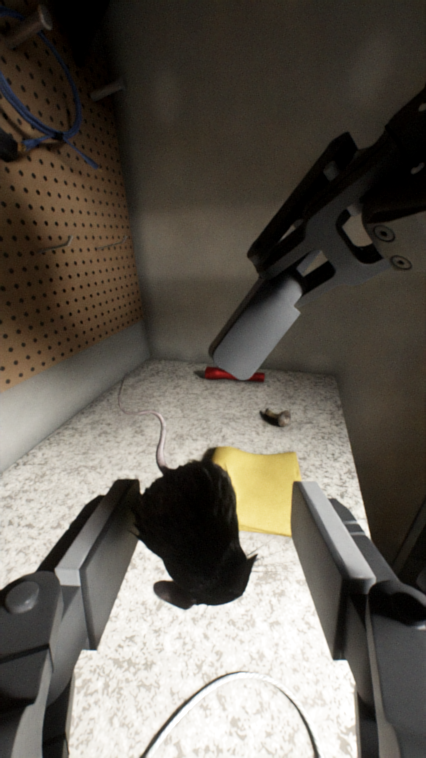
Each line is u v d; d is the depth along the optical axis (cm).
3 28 37.3
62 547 6.5
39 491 42.6
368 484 89.5
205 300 77.7
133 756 19.8
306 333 73.5
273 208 62.8
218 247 70.3
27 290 45.5
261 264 10.8
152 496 7.4
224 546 6.4
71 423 58.8
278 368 80.5
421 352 67.1
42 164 45.5
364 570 5.4
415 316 64.0
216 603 6.8
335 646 5.6
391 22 45.3
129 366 81.2
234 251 69.5
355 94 50.5
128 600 29.0
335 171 10.3
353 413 79.8
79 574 5.5
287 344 76.4
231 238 68.4
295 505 8.6
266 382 72.1
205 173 63.7
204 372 79.1
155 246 75.0
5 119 39.1
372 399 76.2
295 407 61.0
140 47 56.6
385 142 7.3
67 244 44.2
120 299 70.1
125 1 53.9
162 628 26.7
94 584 5.8
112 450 50.6
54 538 35.5
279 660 24.3
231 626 26.7
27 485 43.7
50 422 55.7
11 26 38.3
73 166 51.6
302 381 71.9
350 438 83.8
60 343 53.3
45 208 47.0
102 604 6.2
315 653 24.6
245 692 22.6
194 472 7.7
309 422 55.9
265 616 27.3
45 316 49.4
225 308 77.0
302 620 26.9
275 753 19.7
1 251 40.8
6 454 47.3
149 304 83.6
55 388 56.0
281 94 53.6
